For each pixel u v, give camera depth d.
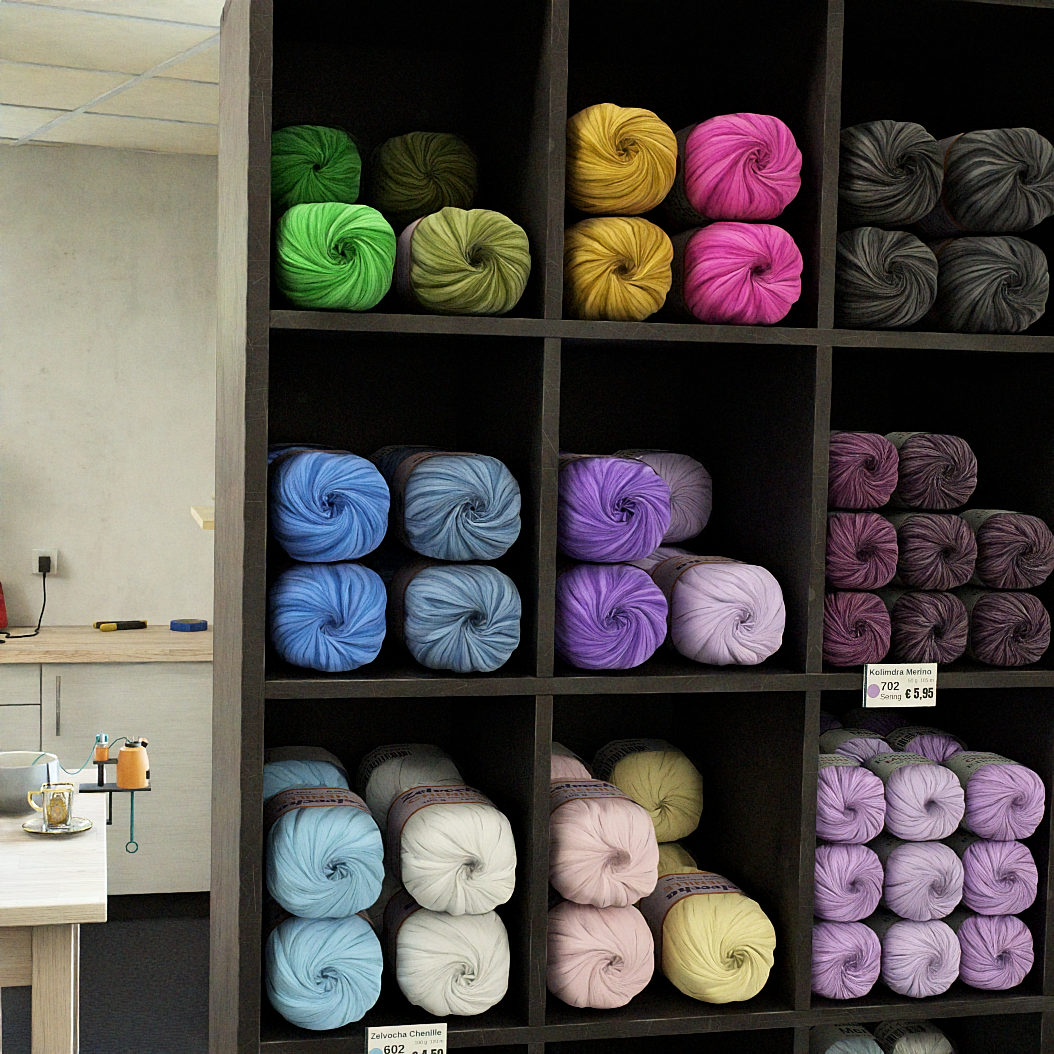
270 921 1.464
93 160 5.452
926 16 1.529
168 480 5.571
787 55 1.532
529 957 1.447
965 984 1.572
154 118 4.826
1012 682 1.526
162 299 5.528
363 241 1.365
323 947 1.405
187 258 5.537
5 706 5.002
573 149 1.428
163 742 5.110
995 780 1.528
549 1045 1.825
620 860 1.461
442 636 1.404
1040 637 1.525
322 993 1.406
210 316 5.565
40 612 5.511
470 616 1.415
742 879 1.626
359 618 1.395
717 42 1.657
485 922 1.458
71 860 2.937
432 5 1.530
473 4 1.522
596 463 1.441
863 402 1.854
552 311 1.411
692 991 1.498
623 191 1.419
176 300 5.538
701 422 1.746
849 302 1.478
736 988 1.492
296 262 1.354
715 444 1.706
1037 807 1.533
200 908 5.238
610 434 1.794
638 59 1.747
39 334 5.452
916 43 1.642
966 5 1.484
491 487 1.414
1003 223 1.502
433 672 1.445
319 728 1.748
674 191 1.507
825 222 1.458
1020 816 1.529
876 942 1.523
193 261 5.542
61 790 3.093
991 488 1.651
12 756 3.331
